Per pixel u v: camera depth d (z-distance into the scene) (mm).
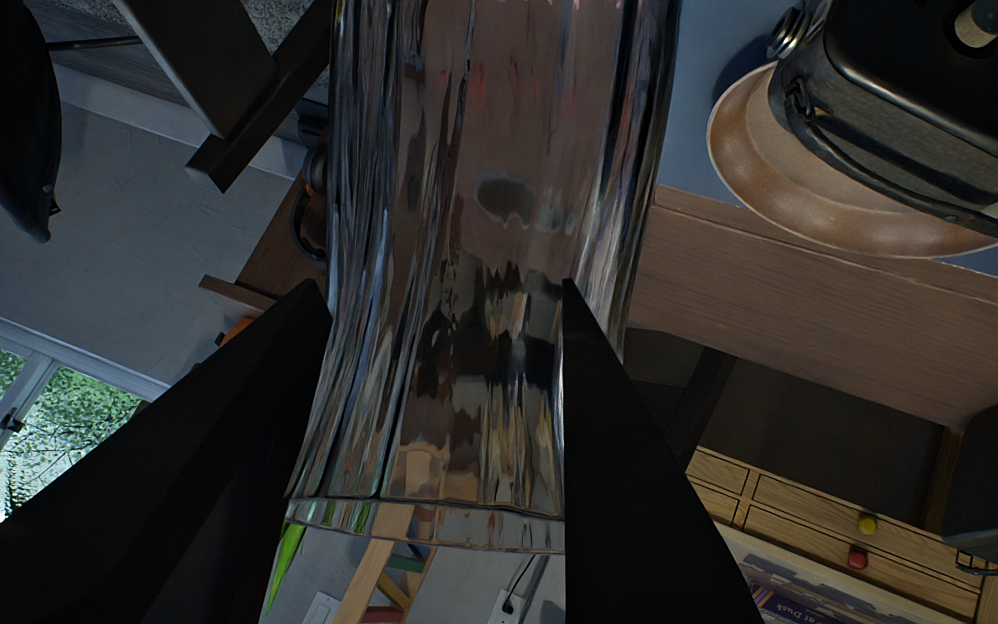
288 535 1259
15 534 104
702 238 670
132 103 2835
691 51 496
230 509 128
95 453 113
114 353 2496
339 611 1695
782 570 1573
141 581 104
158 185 2712
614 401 109
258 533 129
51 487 109
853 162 318
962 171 326
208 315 2507
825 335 728
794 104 319
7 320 2607
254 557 128
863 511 1552
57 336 2542
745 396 2207
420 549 1961
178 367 2452
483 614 2081
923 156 326
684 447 914
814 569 1504
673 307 800
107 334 2524
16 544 103
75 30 2655
